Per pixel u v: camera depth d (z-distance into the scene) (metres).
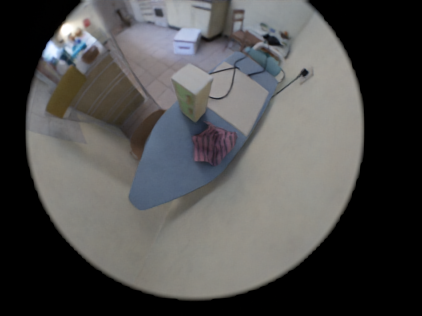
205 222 0.238
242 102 0.437
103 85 0.698
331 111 0.092
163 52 1.606
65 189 0.164
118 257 0.123
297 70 0.354
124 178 0.610
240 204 0.199
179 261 0.130
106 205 0.309
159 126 0.410
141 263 0.156
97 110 0.796
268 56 0.446
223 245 0.121
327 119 0.099
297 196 0.090
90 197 0.263
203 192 0.466
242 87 0.456
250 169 0.285
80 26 0.754
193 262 0.111
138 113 1.332
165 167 0.376
